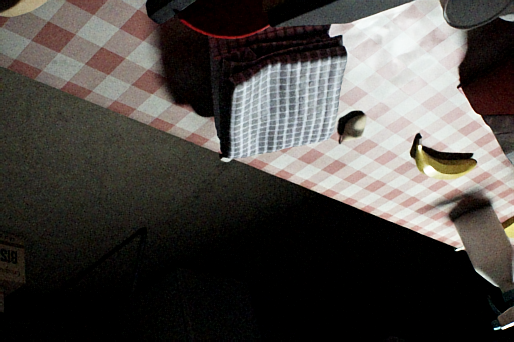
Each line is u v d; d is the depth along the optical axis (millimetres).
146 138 2032
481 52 825
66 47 645
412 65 813
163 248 2742
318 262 3325
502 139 824
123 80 707
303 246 3094
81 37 638
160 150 2108
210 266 3030
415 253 3565
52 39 631
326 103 727
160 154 2128
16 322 2743
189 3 508
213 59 670
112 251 2651
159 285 2934
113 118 1906
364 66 790
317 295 3782
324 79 693
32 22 607
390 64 800
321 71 682
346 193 1081
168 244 2721
